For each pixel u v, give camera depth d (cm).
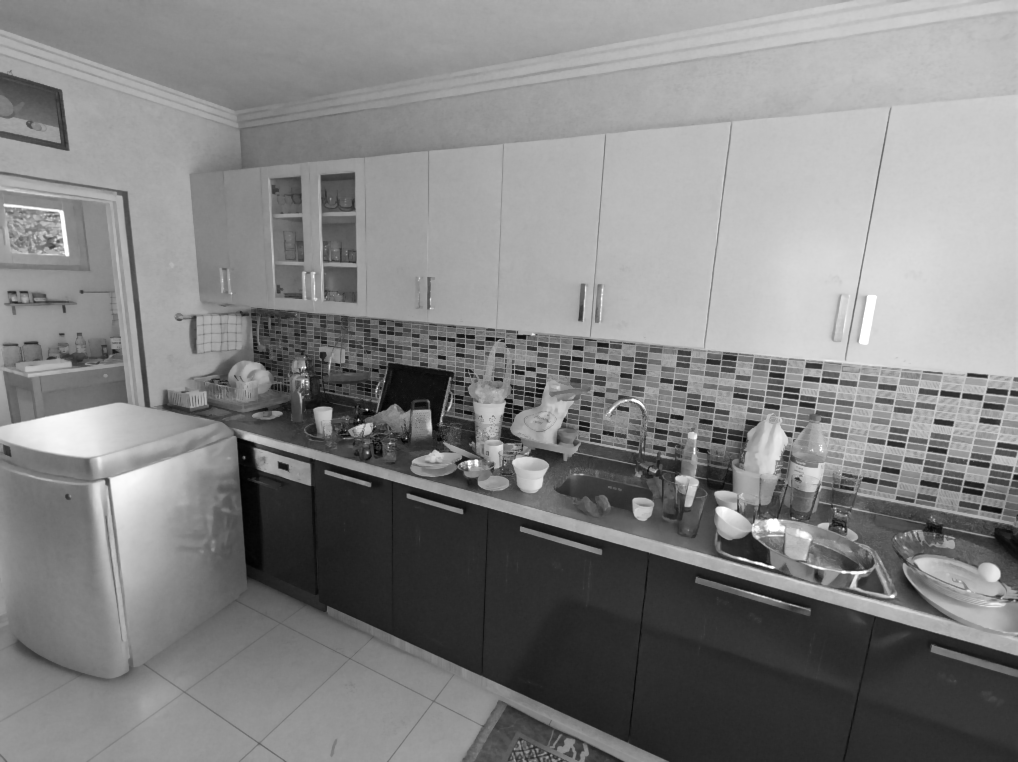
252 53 206.7
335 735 177.0
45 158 216.0
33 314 369.5
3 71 201.0
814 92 165.1
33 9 177.8
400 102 237.3
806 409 180.8
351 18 174.9
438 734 179.1
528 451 212.1
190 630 224.7
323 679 201.1
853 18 154.1
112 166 238.6
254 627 228.7
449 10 167.0
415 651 215.2
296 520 230.9
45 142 214.5
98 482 179.0
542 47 190.8
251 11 173.0
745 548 146.6
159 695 190.5
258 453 236.1
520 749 174.1
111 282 412.3
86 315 399.4
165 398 274.4
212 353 295.7
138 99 245.0
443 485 183.0
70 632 191.9
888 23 152.4
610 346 210.8
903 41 152.9
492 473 196.2
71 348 393.1
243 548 244.5
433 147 235.2
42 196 368.1
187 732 175.9
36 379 339.3
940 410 163.0
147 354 263.2
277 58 210.6
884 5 150.3
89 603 186.4
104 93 232.2
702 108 180.9
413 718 185.1
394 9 167.8
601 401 216.6
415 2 163.0
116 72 229.8
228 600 239.2
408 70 217.4
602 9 162.5
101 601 186.0
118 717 180.6
